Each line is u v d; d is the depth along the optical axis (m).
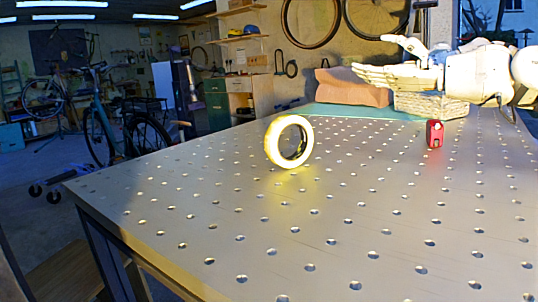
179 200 0.467
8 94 4.694
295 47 3.157
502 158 0.525
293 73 3.263
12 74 4.764
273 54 3.354
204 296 0.291
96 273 0.909
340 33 2.812
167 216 0.417
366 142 0.707
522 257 0.261
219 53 7.030
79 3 4.274
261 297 0.256
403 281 0.259
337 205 0.413
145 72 7.187
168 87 4.158
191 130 3.150
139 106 2.006
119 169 0.643
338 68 1.295
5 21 4.096
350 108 1.172
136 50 6.907
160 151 0.766
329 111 1.142
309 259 0.304
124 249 0.450
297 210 0.407
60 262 0.964
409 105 0.955
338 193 0.449
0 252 0.183
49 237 1.745
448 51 1.096
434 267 0.271
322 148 0.683
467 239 0.306
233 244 0.340
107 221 0.428
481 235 0.309
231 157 0.668
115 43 6.442
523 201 0.365
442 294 0.236
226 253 0.324
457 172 0.485
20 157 3.894
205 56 7.149
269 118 1.109
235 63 3.746
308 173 0.538
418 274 0.265
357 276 0.272
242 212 0.414
